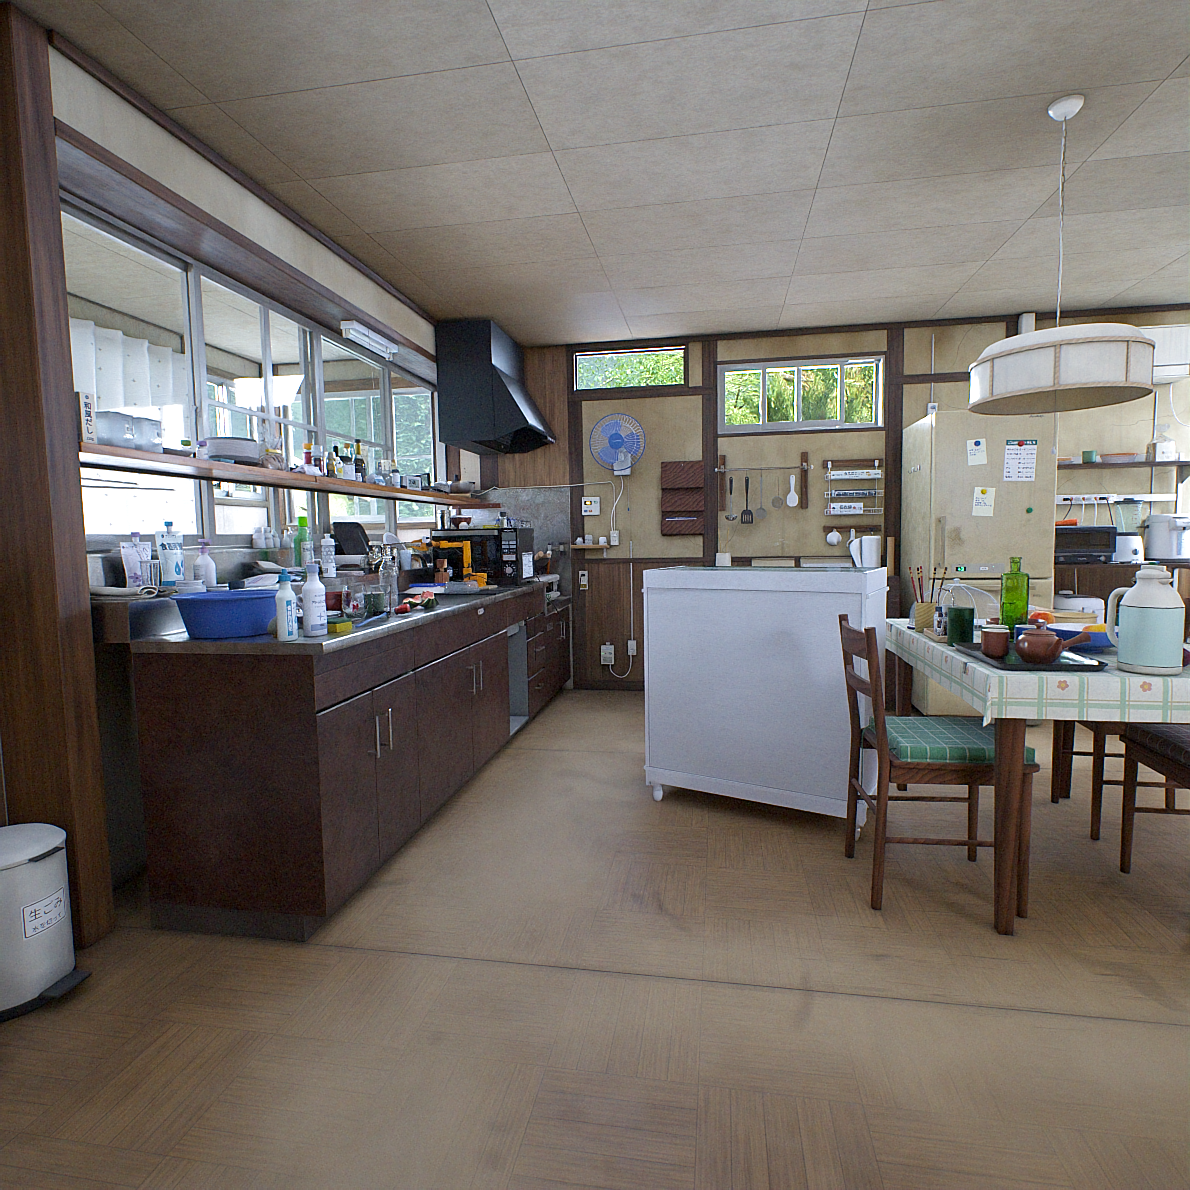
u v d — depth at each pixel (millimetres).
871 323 4576
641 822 2743
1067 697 1803
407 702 2455
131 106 2110
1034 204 2936
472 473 5163
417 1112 1373
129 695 2359
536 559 4672
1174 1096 1381
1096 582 4497
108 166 2027
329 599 2454
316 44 1917
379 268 3506
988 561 3905
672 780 2889
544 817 2808
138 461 2169
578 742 3824
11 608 1890
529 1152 1280
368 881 2307
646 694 2920
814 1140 1295
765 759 2678
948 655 2173
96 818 1980
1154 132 2415
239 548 2947
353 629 2159
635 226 3080
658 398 4883
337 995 1731
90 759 1962
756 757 2697
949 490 3910
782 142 2437
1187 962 1804
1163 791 2971
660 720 2901
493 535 3988
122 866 2329
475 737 3138
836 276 3724
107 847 2016
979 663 2004
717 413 4819
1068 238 3287
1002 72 2084
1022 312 4398
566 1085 1435
